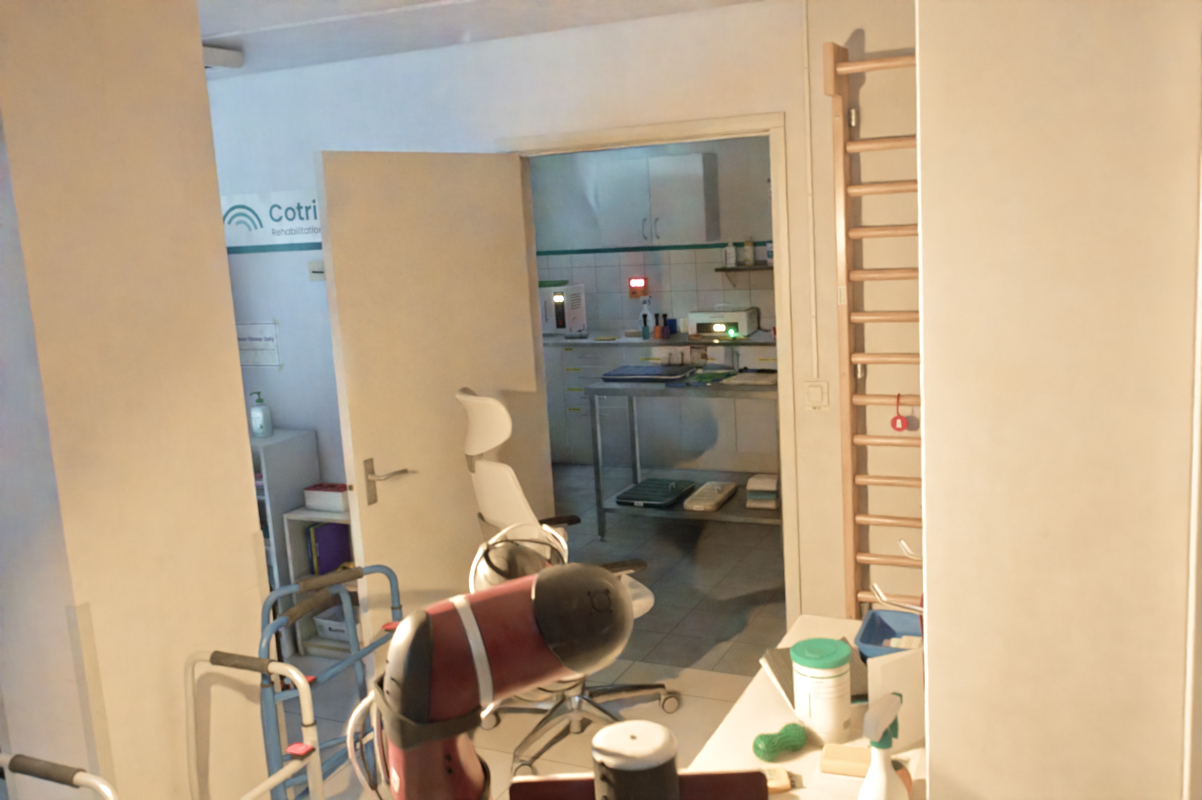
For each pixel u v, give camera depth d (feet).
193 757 8.890
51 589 8.239
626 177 24.747
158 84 8.776
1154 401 3.785
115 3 8.390
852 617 12.275
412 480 12.009
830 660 6.495
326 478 15.814
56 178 7.949
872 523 12.083
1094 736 4.074
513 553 4.672
